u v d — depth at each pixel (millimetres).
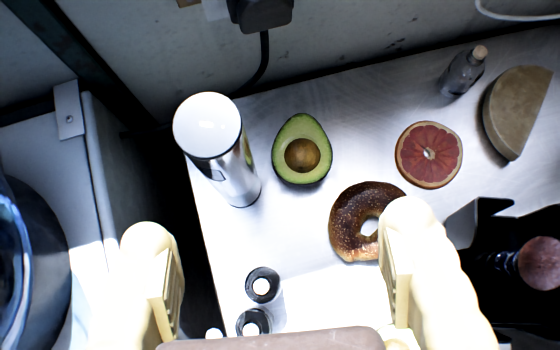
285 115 580
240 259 546
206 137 318
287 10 313
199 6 397
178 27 420
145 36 419
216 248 549
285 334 59
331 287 536
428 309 115
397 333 490
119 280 141
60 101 452
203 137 318
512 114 543
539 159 560
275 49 515
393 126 574
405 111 578
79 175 437
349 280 537
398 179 560
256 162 569
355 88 585
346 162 566
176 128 320
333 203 543
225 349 57
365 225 550
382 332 491
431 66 589
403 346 475
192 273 737
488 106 550
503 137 538
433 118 575
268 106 583
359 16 488
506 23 597
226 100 323
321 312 531
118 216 451
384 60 626
